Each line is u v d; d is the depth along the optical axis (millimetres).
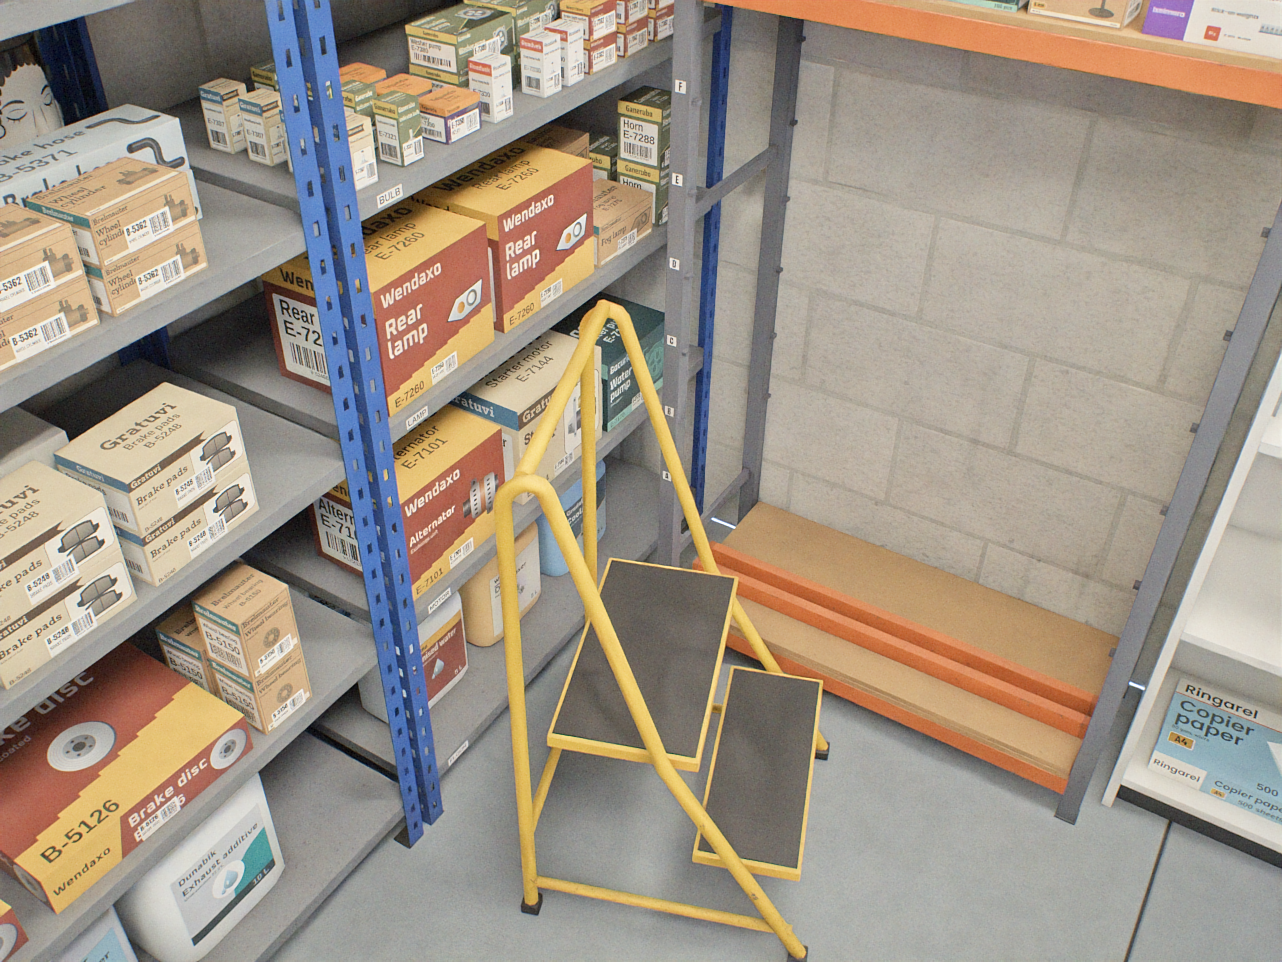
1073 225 2026
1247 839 2115
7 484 1299
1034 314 2148
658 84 2320
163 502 1364
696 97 1835
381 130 1521
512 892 2054
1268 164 1816
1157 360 2070
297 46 1288
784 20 2060
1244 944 1992
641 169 2128
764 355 2463
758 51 2173
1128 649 1912
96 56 1592
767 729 2064
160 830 1556
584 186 1919
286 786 2079
